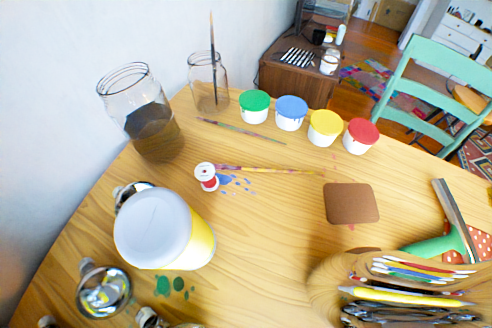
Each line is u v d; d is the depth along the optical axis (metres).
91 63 0.243
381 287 0.096
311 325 0.193
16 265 0.183
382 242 0.251
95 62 0.249
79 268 0.198
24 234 0.198
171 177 0.316
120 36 0.270
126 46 0.291
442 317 0.053
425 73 2.059
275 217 0.279
